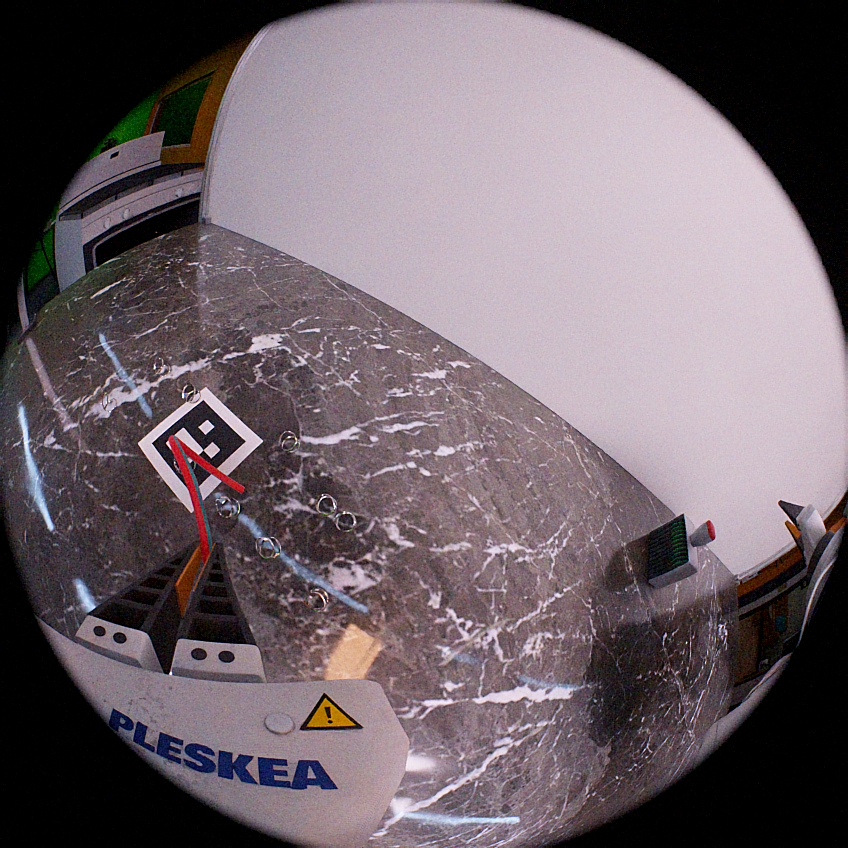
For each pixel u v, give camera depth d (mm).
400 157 303
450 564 258
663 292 284
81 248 354
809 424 198
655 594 328
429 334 468
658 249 253
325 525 237
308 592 184
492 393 439
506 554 286
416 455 318
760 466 317
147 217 609
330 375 337
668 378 351
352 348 379
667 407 377
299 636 173
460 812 94
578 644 244
